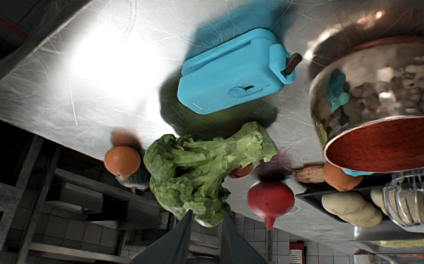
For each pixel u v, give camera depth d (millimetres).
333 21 237
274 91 255
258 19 243
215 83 256
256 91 260
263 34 246
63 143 533
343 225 961
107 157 495
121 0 238
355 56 239
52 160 1644
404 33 239
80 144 529
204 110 295
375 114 217
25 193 2043
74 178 1722
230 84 252
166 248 143
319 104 265
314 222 953
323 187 607
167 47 284
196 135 451
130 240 2549
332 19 235
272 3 228
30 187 2041
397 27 234
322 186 615
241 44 255
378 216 706
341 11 227
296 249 3029
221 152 391
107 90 361
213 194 385
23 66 331
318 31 248
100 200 1882
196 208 362
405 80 212
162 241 149
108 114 417
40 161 2175
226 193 450
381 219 718
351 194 584
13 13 1397
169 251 140
